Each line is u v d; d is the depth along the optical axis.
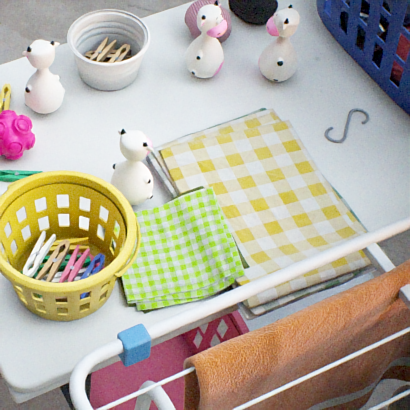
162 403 0.911
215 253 1.173
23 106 1.382
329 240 1.184
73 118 1.365
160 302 1.158
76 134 1.345
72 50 1.349
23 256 1.207
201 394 0.919
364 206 1.253
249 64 1.429
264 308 1.135
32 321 1.151
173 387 1.893
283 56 1.349
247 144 1.292
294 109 1.367
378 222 1.235
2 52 2.534
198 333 1.975
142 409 0.978
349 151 1.314
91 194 1.155
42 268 1.159
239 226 1.206
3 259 1.065
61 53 1.453
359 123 1.348
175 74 1.418
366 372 1.101
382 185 1.275
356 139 1.328
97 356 0.919
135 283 1.171
